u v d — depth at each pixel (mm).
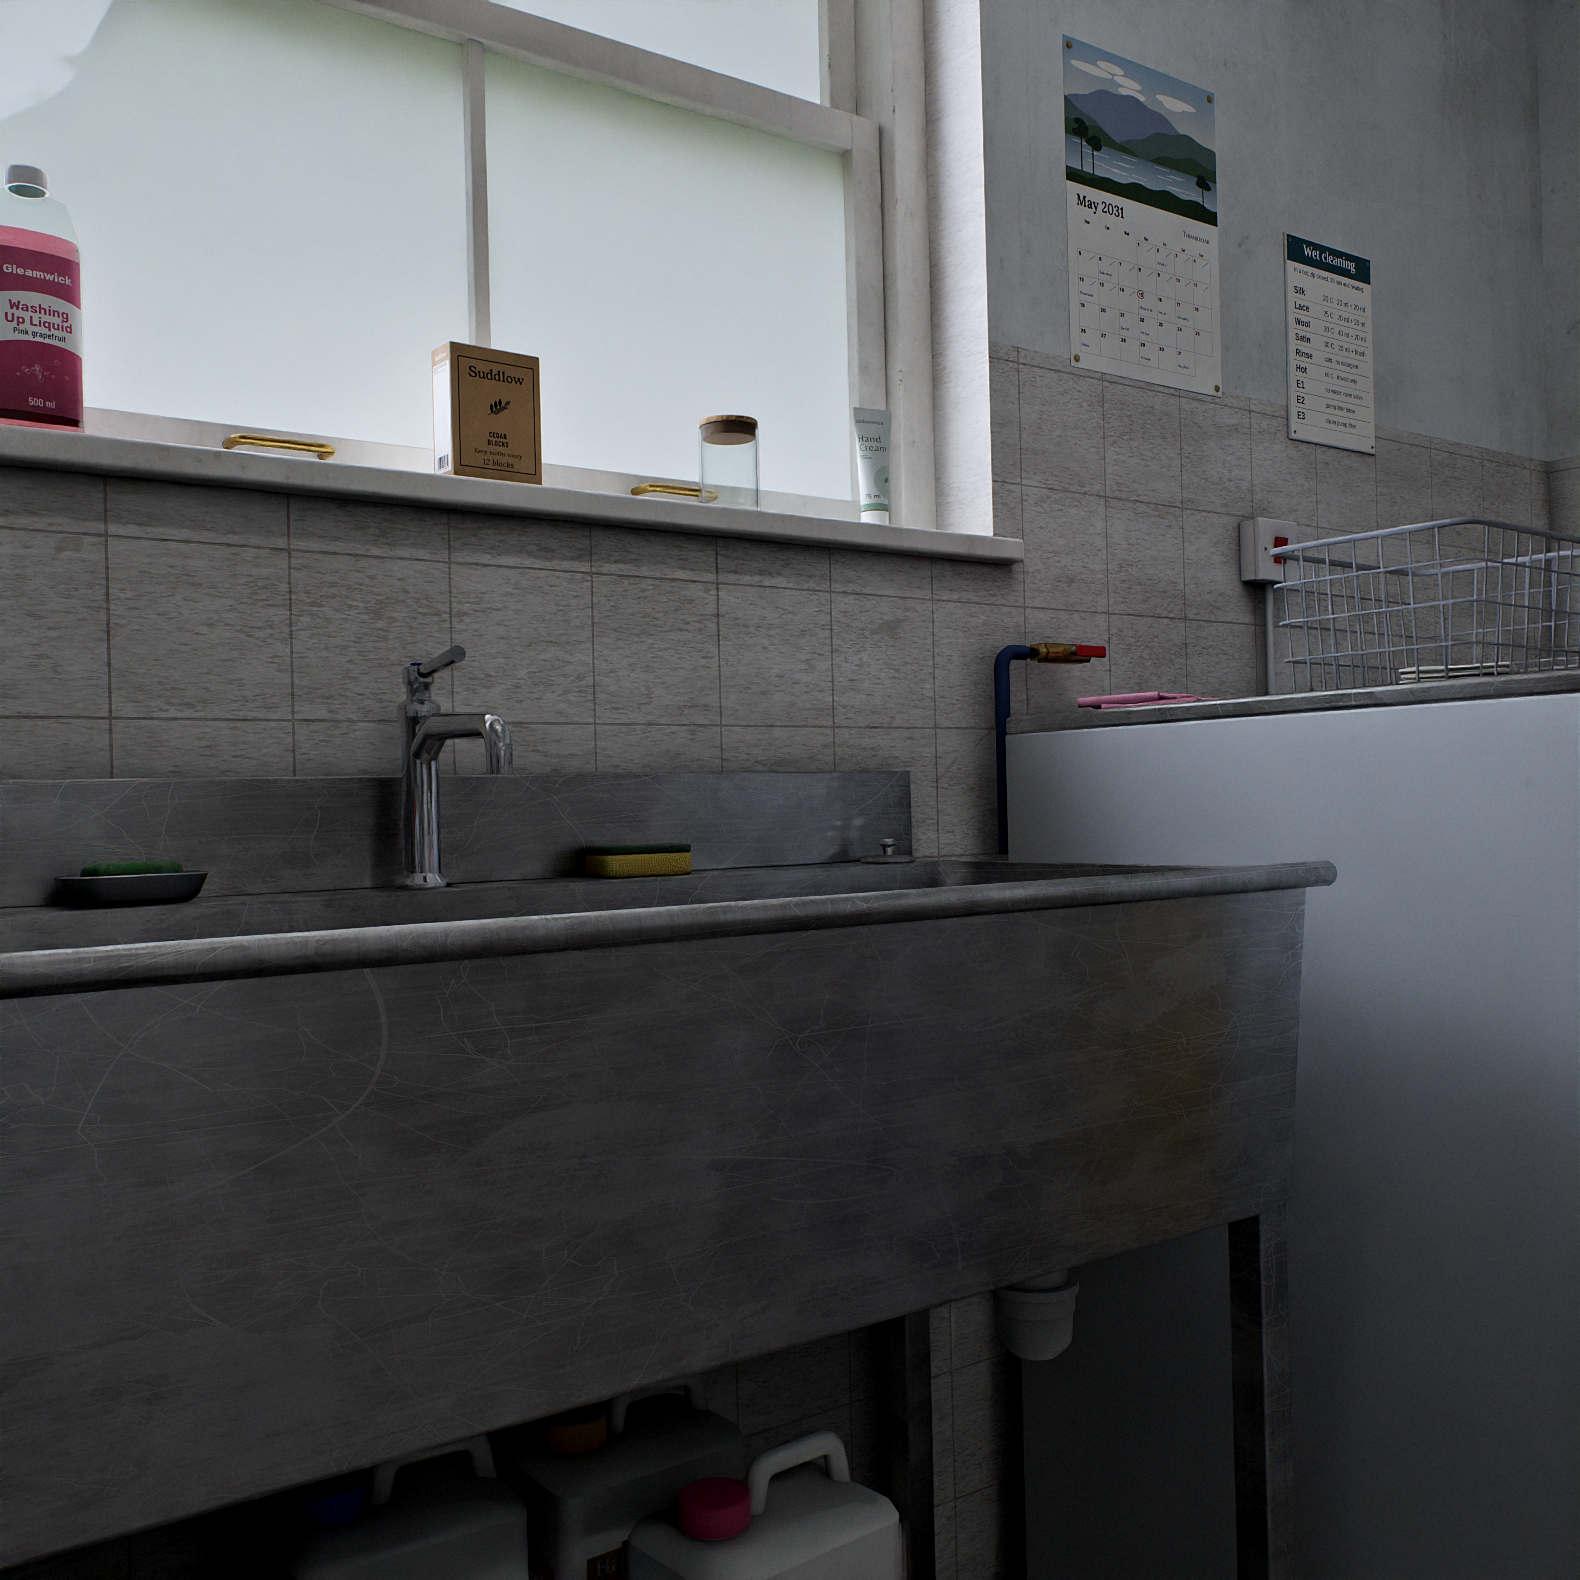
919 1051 1033
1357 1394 1406
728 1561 1100
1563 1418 1252
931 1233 1045
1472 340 2485
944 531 1769
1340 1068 1415
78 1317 726
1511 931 1280
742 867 1594
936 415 1924
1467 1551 1322
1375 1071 1385
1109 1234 1152
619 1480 1261
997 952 1073
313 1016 787
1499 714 1285
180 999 748
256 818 1300
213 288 1451
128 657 1265
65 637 1237
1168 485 2037
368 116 1543
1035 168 1900
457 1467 1264
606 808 1500
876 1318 1019
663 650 1569
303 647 1350
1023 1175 1096
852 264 1892
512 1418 863
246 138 1471
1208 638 2080
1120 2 1998
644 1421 1348
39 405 1222
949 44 1892
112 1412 736
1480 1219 1307
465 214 1604
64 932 1133
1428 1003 1342
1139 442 2004
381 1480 1200
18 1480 713
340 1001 796
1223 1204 1231
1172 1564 1586
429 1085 826
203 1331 760
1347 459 2276
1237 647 2116
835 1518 1162
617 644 1538
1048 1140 1109
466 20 1587
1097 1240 1144
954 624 1807
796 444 1854
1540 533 1455
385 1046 811
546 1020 866
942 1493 1772
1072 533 1927
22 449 1198
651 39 1796
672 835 1544
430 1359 832
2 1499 709
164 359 1423
